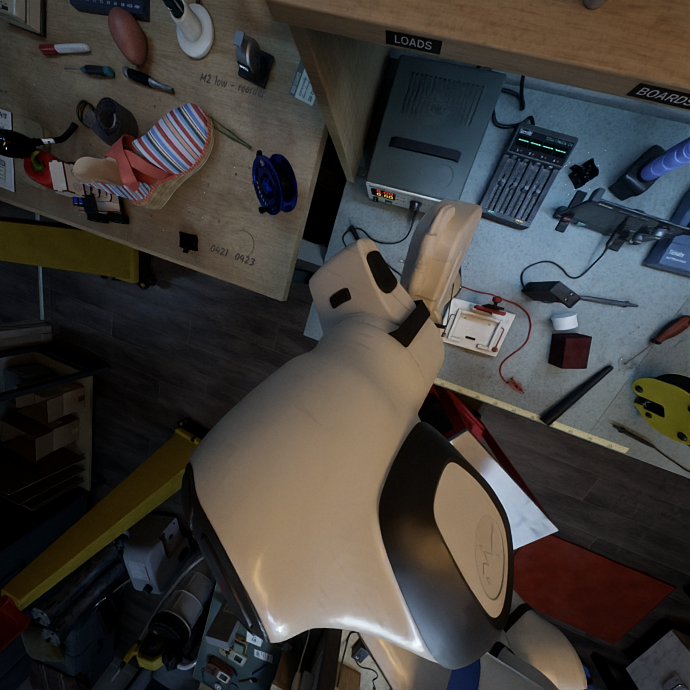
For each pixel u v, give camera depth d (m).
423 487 0.106
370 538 0.099
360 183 0.607
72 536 1.138
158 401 1.941
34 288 1.926
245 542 0.076
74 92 0.576
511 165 0.526
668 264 0.498
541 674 0.392
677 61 0.176
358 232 0.634
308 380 0.115
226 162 0.544
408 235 0.613
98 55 0.546
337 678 1.043
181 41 0.496
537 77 0.205
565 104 0.500
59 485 2.030
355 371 0.124
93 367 1.996
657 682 1.423
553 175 0.509
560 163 0.494
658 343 0.546
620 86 0.191
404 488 0.106
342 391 0.113
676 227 0.425
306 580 0.082
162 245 0.623
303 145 0.505
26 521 1.934
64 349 2.014
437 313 0.212
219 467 0.088
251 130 0.518
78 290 1.843
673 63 0.176
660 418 0.541
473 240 0.587
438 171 0.484
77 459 2.032
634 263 0.536
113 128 0.538
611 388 0.601
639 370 0.581
